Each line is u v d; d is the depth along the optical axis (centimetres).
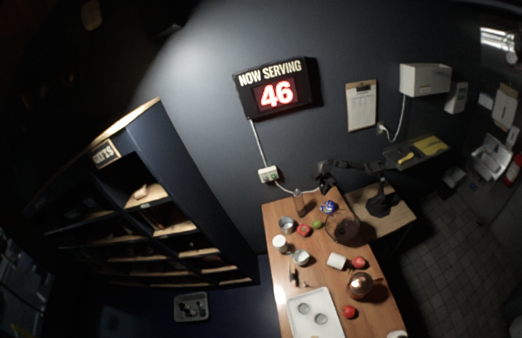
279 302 79.6
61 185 61.8
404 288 114.4
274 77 79.4
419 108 101.2
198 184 106.4
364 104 95.9
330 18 65.8
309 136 108.3
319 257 94.3
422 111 102.9
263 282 169.2
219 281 158.2
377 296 65.2
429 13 53.9
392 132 112.8
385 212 110.7
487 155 91.7
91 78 63.3
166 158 77.9
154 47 64.8
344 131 108.6
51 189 61.7
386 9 59.1
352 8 61.4
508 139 57.7
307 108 96.8
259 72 77.1
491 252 75.5
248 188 128.6
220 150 106.9
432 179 161.5
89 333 108.4
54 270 136.4
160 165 71.6
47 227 94.7
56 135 74.5
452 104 90.1
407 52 75.2
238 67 79.1
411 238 149.5
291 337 62.6
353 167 94.7
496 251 70.5
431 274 109.4
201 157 108.1
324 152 117.1
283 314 73.7
